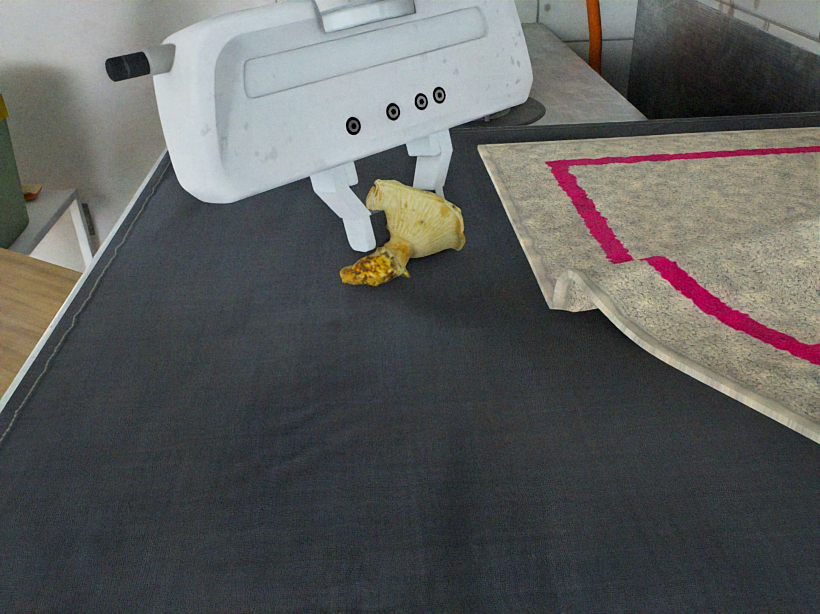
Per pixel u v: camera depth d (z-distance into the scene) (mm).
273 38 319
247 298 386
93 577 238
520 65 411
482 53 394
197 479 274
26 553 247
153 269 417
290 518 257
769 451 278
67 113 1223
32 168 1265
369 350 343
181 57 306
